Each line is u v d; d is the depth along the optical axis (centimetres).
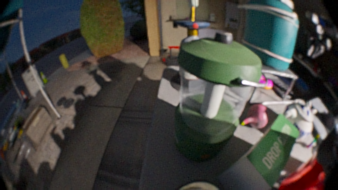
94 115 134.9
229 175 15.0
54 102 162.0
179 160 23.8
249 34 30.0
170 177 20.7
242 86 10.2
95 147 98.5
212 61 10.2
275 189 10.9
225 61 9.7
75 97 169.7
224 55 10.2
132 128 119.0
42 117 102.2
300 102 18.1
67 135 106.4
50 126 114.2
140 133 113.9
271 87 43.5
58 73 295.9
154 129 31.2
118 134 112.8
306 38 166.1
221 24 240.1
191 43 13.5
